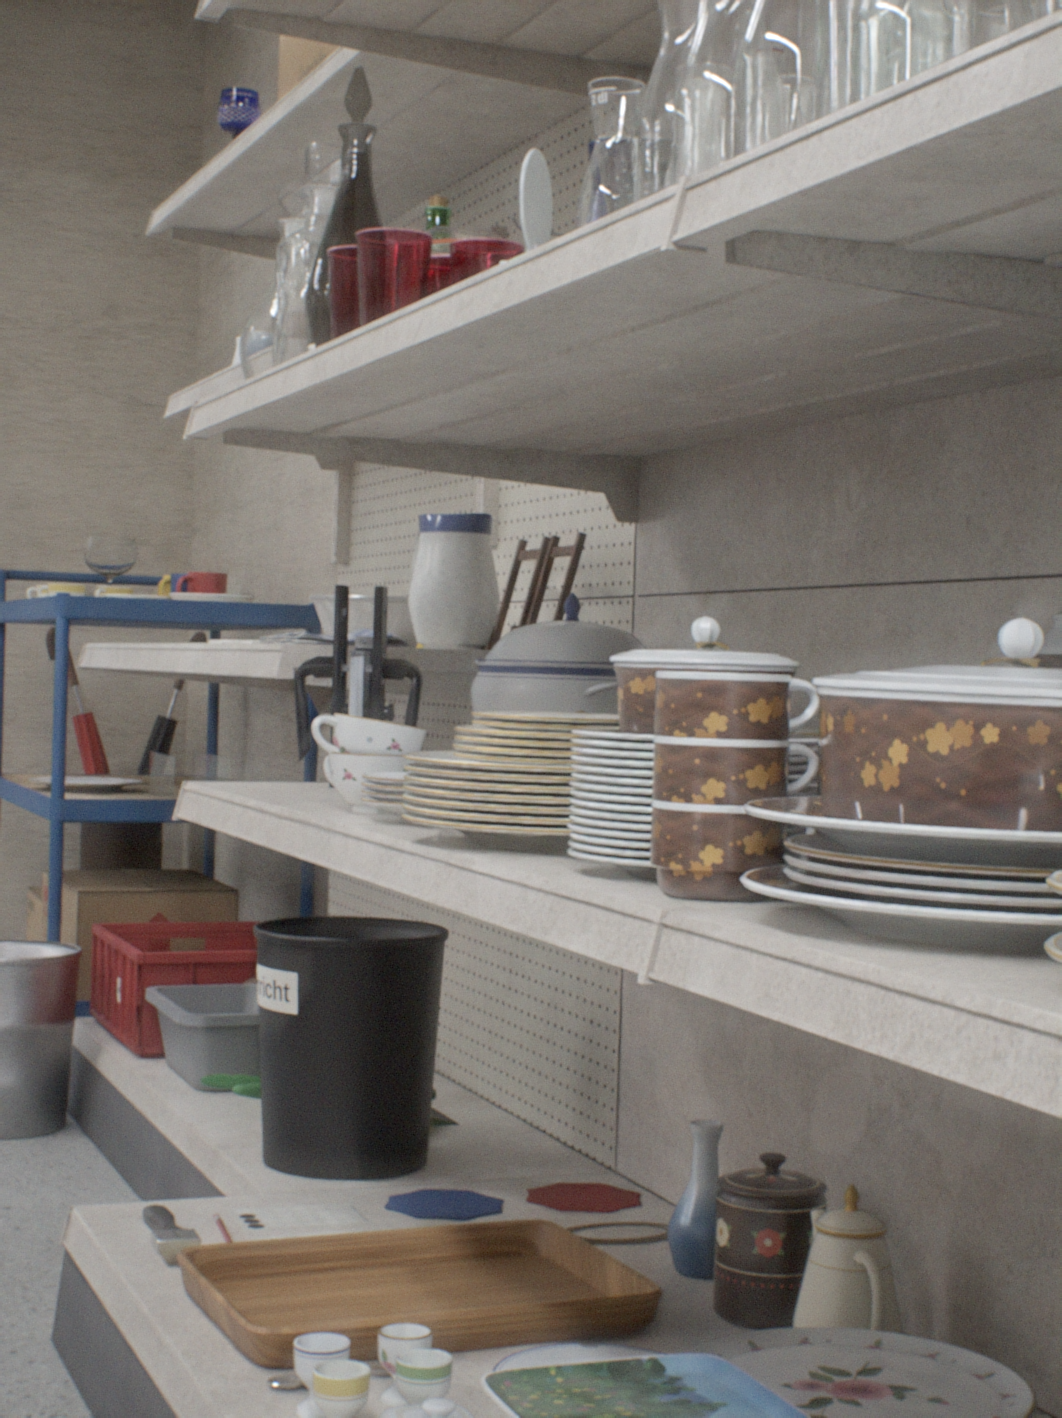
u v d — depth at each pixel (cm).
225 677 393.8
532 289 155.0
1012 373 193.1
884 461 221.4
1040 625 195.6
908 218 129.7
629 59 273.1
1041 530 195.8
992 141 110.7
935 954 115.9
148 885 411.1
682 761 138.7
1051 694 116.2
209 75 531.8
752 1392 155.9
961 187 121.2
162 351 534.8
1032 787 117.1
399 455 265.5
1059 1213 191.0
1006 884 115.2
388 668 253.2
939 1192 208.9
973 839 114.0
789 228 133.7
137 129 531.1
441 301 175.0
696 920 129.9
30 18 521.1
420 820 173.7
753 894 139.1
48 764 527.3
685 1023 261.4
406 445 265.8
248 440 258.6
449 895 168.5
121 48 529.2
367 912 380.0
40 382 524.2
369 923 292.4
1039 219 126.5
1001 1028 99.7
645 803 148.9
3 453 521.5
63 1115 367.9
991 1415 165.9
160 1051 348.3
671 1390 157.0
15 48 520.0
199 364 534.9
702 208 130.0
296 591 447.5
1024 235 133.6
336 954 268.4
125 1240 239.7
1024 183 119.7
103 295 529.1
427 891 173.2
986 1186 201.5
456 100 295.5
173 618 398.7
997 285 140.6
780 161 121.4
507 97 293.1
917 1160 212.6
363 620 295.7
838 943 119.4
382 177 343.6
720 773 137.8
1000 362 183.7
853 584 226.8
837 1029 112.4
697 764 138.2
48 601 399.6
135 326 532.2
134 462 533.0
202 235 390.2
